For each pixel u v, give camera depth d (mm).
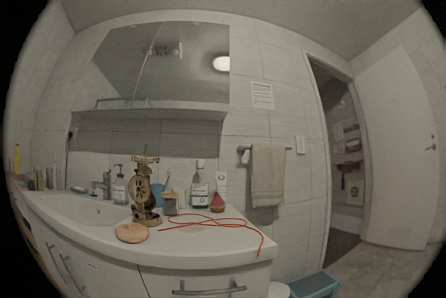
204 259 209
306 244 737
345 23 858
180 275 197
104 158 556
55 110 450
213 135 737
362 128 1284
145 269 179
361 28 819
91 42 610
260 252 236
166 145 666
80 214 327
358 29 854
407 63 492
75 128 490
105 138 577
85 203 360
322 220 803
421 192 402
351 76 1310
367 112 1167
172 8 858
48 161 376
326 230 782
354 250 868
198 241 269
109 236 188
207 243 262
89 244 139
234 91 821
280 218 733
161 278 182
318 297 389
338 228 1505
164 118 682
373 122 1092
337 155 1780
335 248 1066
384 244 635
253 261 228
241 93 830
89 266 119
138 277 166
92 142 546
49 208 121
